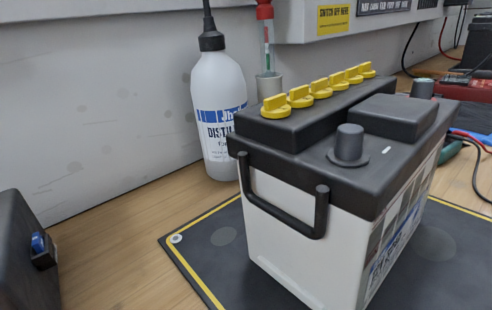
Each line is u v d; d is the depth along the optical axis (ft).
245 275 0.860
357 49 2.485
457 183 1.203
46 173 1.107
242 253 0.944
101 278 0.911
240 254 0.941
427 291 0.751
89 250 1.036
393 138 0.578
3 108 0.952
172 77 1.354
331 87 0.758
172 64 1.333
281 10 1.494
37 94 1.007
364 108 0.627
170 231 1.097
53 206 1.163
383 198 0.446
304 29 1.439
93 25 1.060
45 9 0.909
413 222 0.857
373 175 0.463
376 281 0.700
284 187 0.613
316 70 2.153
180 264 0.923
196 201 1.269
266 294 0.793
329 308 0.667
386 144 0.563
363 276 0.575
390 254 0.727
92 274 0.930
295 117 0.595
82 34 1.045
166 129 1.422
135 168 1.370
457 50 4.427
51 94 1.037
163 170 1.486
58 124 1.083
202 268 0.900
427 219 1.005
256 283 0.830
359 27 1.805
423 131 0.587
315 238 0.534
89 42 1.069
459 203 1.085
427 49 3.807
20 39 0.926
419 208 0.859
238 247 0.971
